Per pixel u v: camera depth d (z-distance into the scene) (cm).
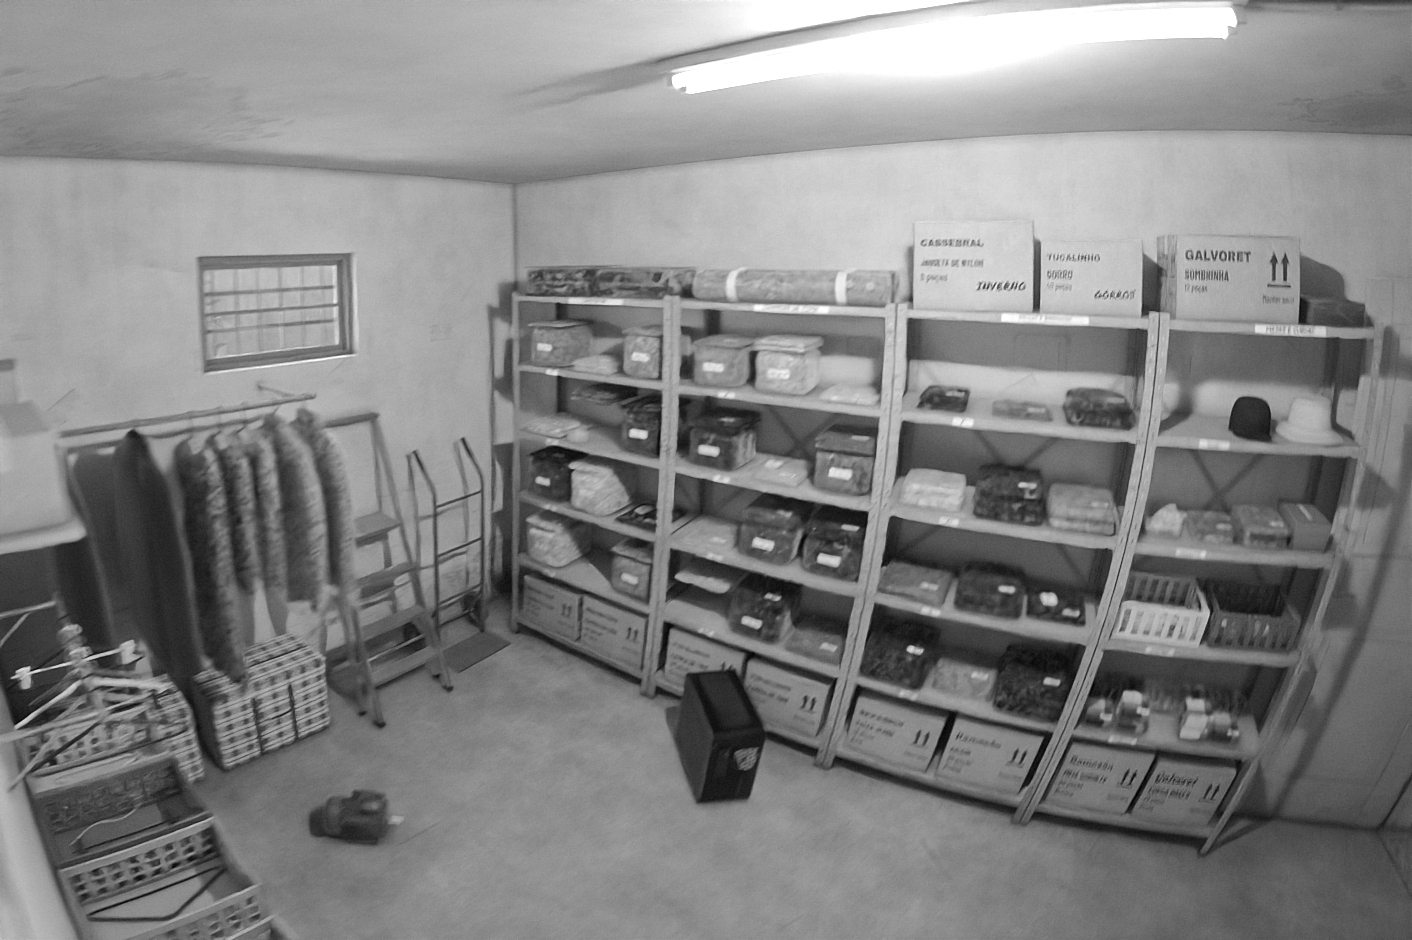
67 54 113.7
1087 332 159.6
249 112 177.6
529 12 108.6
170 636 186.8
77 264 226.4
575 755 235.8
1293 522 72.3
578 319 333.5
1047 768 126.8
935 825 148.4
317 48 125.8
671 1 100.6
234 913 110.8
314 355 300.9
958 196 196.8
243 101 164.8
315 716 255.3
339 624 308.2
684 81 132.6
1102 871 85.1
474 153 265.4
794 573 219.5
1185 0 50.3
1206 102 91.9
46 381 219.6
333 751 244.5
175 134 199.5
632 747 236.5
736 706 207.5
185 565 190.1
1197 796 72.3
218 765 230.7
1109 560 145.6
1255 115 85.2
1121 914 63.8
